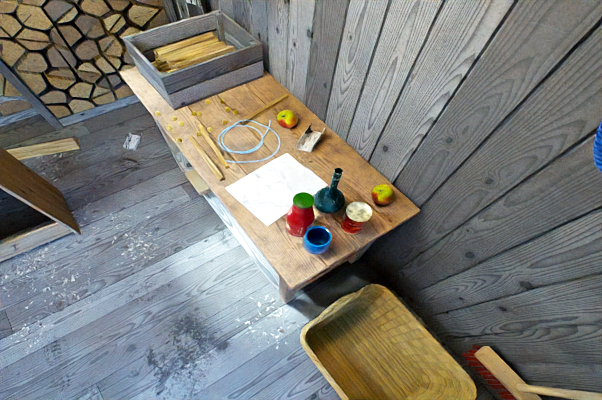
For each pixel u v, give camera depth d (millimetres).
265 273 1476
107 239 1736
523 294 941
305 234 916
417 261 1319
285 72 1308
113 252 1701
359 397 1414
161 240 1749
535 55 578
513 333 1082
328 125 1275
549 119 620
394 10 753
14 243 1546
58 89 1913
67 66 1827
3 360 1425
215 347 1495
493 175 792
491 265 980
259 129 1230
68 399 1366
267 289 1644
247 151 1169
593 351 854
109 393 1383
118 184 1914
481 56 663
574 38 522
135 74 1351
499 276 980
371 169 1161
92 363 1437
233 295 1620
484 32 624
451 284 1215
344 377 1453
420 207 1111
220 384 1421
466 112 754
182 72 1138
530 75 603
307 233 918
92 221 1785
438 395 1290
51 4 1556
